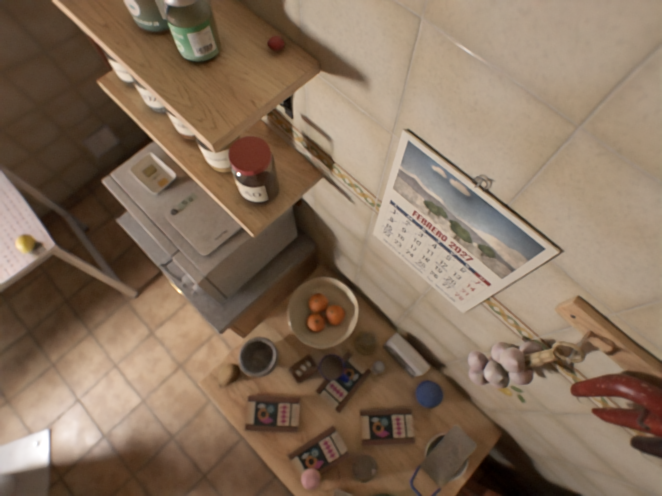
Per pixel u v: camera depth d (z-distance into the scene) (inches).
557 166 16.52
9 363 81.48
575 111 14.17
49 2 66.61
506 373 29.28
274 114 34.72
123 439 76.71
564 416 33.62
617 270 17.91
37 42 68.74
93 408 78.61
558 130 15.27
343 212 38.88
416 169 23.90
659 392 19.27
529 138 16.59
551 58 13.48
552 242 19.97
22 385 79.98
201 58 23.20
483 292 28.46
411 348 49.72
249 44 24.31
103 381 80.48
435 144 21.45
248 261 47.34
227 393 52.34
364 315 56.19
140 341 83.47
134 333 84.04
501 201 20.71
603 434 30.49
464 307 32.67
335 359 52.94
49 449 75.72
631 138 13.36
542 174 17.44
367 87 22.38
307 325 53.40
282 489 74.16
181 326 84.69
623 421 22.31
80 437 76.70
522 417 41.91
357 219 37.41
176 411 78.74
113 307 85.92
